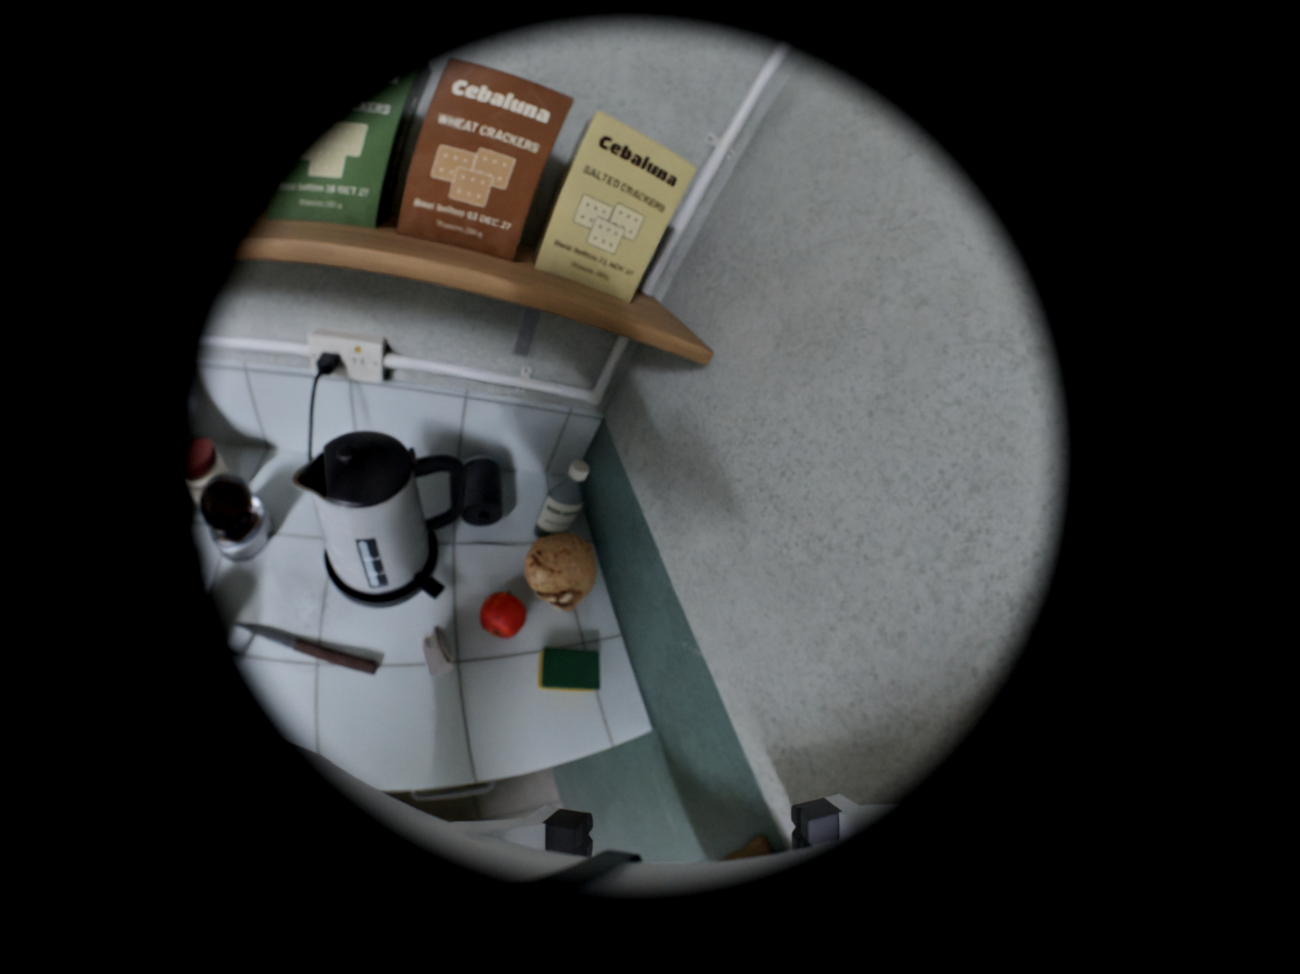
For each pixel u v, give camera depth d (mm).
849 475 239
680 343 333
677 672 390
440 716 306
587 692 416
